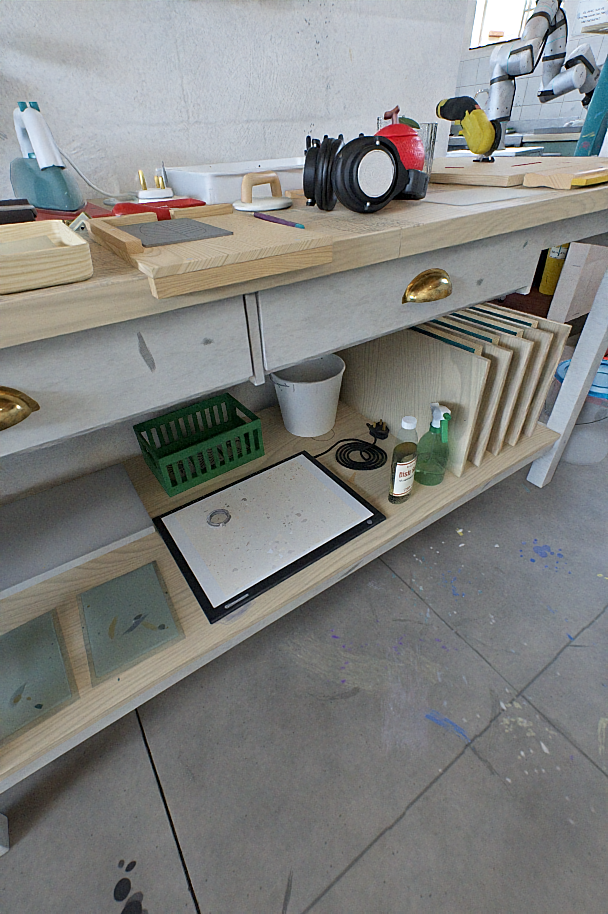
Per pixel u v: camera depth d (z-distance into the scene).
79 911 0.681
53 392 0.415
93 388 0.434
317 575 0.904
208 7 0.900
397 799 0.772
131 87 0.893
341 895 0.681
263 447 1.235
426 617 1.053
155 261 0.388
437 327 1.110
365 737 0.852
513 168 0.870
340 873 0.700
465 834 0.732
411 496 1.086
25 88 0.811
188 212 0.580
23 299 0.342
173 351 0.462
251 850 0.727
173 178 0.849
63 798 0.796
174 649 0.786
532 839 0.724
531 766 0.804
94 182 0.934
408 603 1.086
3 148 0.832
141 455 1.279
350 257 0.498
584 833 0.728
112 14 0.827
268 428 1.368
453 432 1.092
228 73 0.973
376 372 1.264
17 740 0.679
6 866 0.727
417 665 0.961
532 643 0.991
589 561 1.167
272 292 0.494
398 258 0.576
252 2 0.937
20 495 1.185
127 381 0.450
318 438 1.311
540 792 0.773
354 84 1.141
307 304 0.530
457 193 0.741
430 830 0.737
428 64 1.231
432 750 0.830
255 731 0.869
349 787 0.789
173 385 0.482
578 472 1.463
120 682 0.743
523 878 0.688
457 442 1.094
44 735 0.683
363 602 1.094
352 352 1.326
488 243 0.663
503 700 0.896
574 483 1.420
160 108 0.935
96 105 0.875
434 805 0.764
